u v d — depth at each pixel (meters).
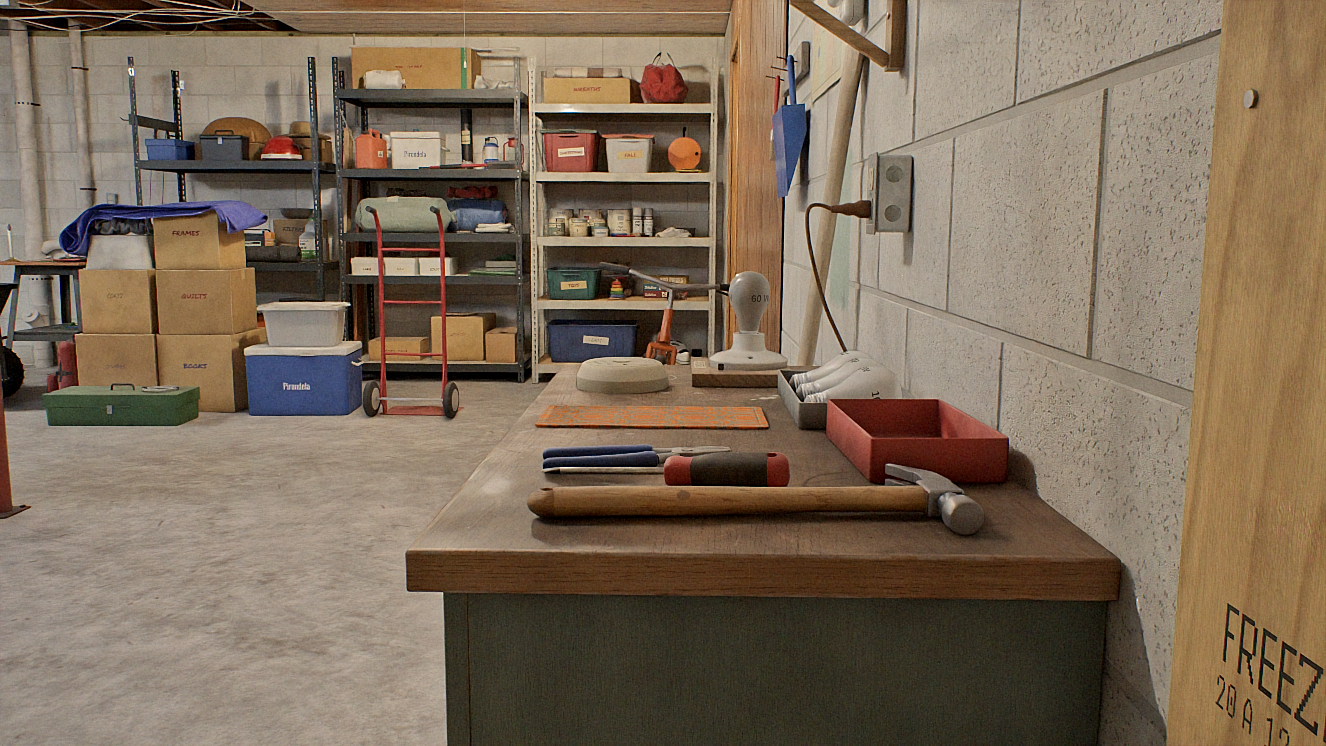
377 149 6.796
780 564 0.682
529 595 0.710
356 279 6.805
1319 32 0.443
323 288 6.833
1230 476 0.512
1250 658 0.492
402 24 6.907
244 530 3.548
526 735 0.724
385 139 7.343
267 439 5.048
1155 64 0.648
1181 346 0.608
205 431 5.234
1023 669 0.709
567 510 0.755
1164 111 0.631
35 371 7.316
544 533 0.726
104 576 3.080
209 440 5.018
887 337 1.477
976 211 1.030
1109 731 0.705
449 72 6.818
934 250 1.202
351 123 7.335
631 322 7.281
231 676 2.404
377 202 6.816
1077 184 0.767
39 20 7.168
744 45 4.797
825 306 1.342
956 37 1.116
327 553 3.305
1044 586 0.680
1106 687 0.710
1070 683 0.710
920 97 1.283
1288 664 0.462
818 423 1.099
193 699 2.287
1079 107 0.765
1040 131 0.848
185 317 5.706
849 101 1.658
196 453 4.733
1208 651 0.532
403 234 6.757
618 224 7.080
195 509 3.806
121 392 5.394
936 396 1.189
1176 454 0.612
